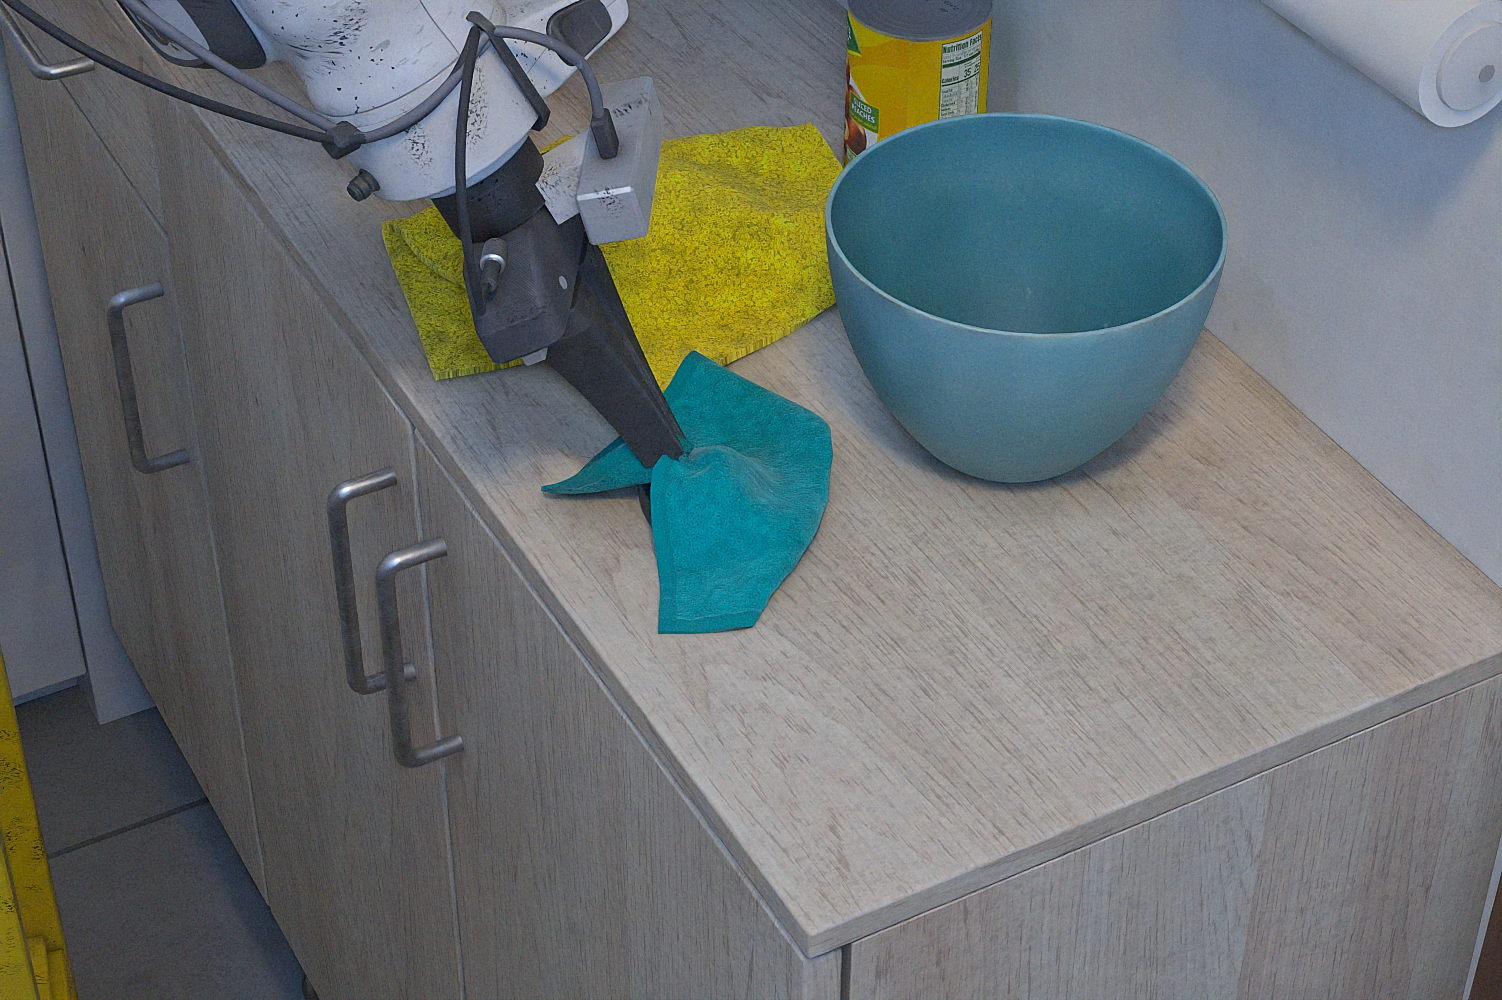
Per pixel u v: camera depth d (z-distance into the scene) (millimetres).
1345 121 1294
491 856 1528
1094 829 1189
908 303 1394
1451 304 1266
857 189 1351
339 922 1931
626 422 1299
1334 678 1249
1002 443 1294
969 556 1311
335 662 1711
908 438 1378
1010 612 1282
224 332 1705
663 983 1324
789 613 1281
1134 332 1247
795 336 1442
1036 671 1252
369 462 1504
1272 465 1363
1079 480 1354
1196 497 1345
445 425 1385
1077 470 1360
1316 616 1280
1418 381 1305
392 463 1465
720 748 1214
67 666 2461
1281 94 1332
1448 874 1352
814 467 1340
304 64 1166
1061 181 1390
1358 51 1167
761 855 1167
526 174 1214
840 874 1159
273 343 1608
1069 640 1267
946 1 1500
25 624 2413
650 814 1265
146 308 1880
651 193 1210
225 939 2325
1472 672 1262
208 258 1684
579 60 1172
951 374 1262
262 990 2284
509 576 1344
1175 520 1332
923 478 1355
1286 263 1370
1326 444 1376
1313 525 1329
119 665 2489
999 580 1298
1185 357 1301
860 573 1302
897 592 1292
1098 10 1450
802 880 1156
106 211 1899
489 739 1461
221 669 2027
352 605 1501
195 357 1795
